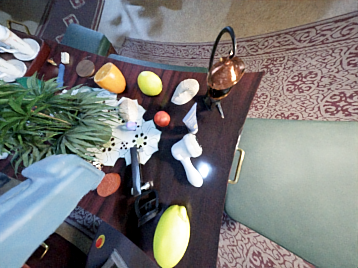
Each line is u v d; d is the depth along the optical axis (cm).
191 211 27.3
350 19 87.9
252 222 38.4
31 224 6.4
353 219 35.2
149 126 37.1
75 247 91.8
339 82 79.9
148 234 28.7
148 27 140.9
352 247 34.4
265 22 102.8
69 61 54.8
